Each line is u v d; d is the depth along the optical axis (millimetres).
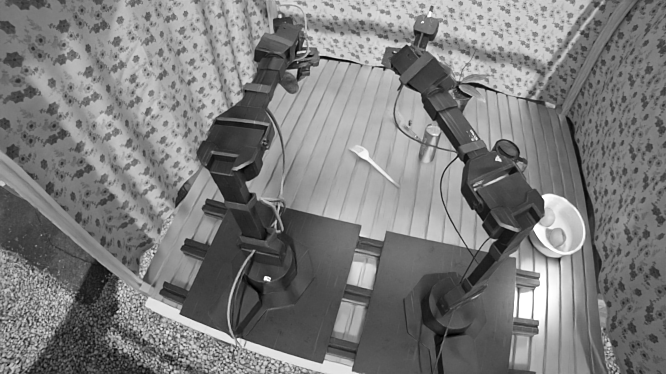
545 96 1288
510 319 750
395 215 1000
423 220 986
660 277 619
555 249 899
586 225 942
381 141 1173
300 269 851
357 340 792
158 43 789
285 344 747
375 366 710
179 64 914
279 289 805
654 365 603
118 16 627
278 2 1305
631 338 657
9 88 443
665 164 674
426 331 745
